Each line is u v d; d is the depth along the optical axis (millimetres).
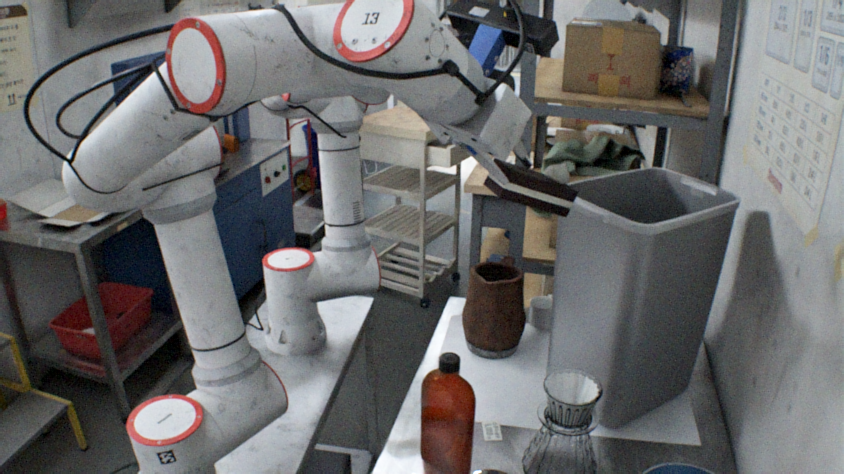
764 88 999
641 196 1115
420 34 479
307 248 3726
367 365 1688
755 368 917
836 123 684
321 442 2171
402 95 537
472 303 1192
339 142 1298
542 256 1505
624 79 1352
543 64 1862
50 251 2443
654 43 1299
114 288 2529
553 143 2865
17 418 1859
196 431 838
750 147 1072
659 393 1033
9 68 2084
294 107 1064
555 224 1521
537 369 1187
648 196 1121
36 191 2200
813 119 764
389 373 2569
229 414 903
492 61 612
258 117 4158
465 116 597
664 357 993
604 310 944
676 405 1071
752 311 974
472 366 1199
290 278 1314
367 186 2993
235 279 2849
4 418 1850
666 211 1109
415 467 945
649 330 937
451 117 577
